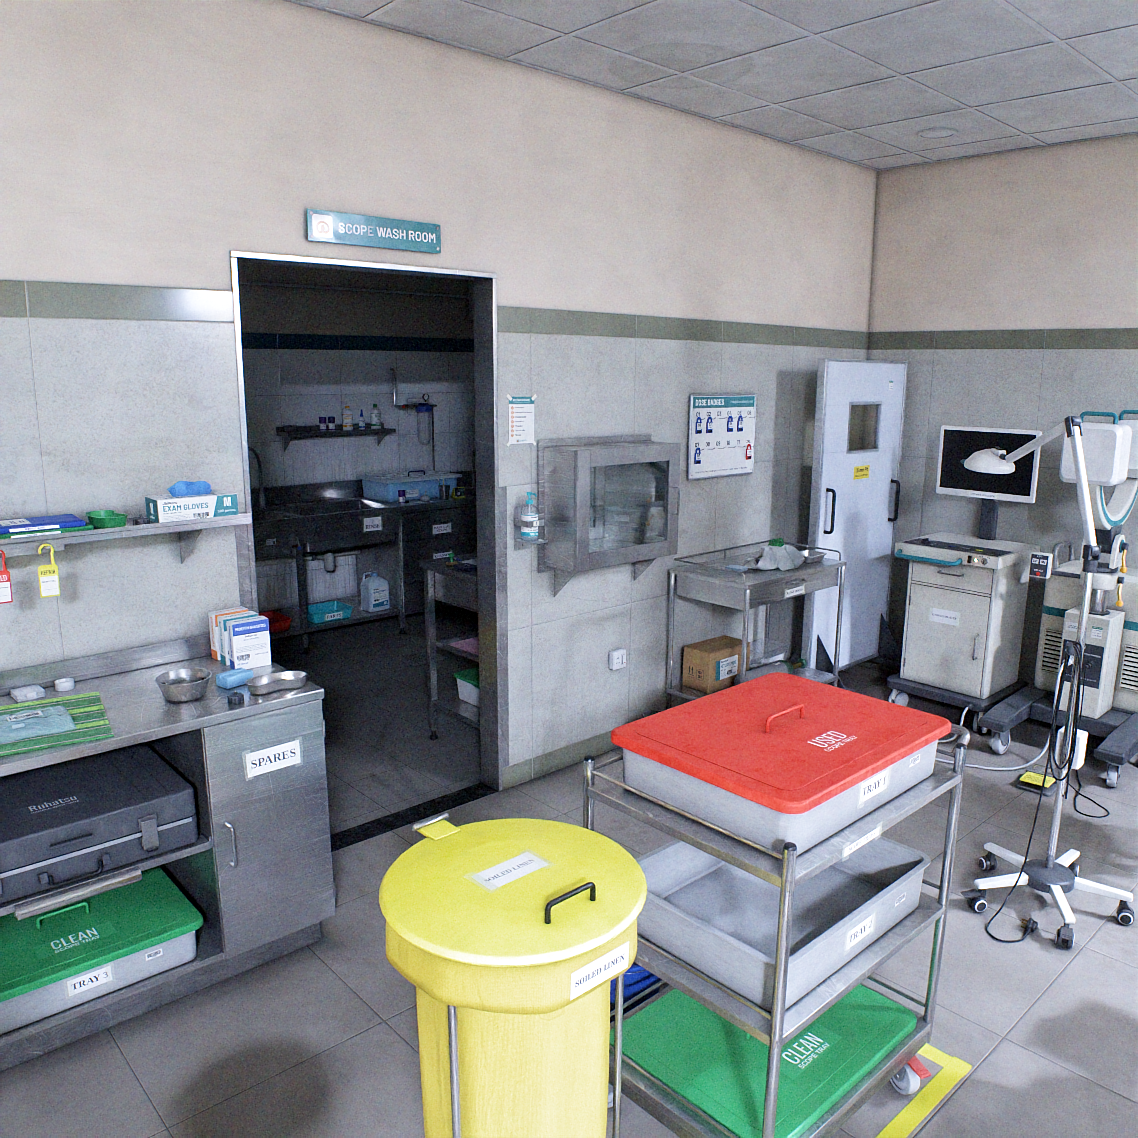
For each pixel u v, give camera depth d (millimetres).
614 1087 1795
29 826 2239
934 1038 2441
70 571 2650
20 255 2434
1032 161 4518
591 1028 1564
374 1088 2263
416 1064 2348
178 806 2442
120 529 2502
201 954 2594
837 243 4981
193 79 2655
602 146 3755
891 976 2707
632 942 1550
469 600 4148
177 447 2803
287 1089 2252
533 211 3574
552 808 3783
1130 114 3865
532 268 3616
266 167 2848
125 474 2712
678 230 4133
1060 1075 2293
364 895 3130
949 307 4950
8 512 2514
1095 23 2872
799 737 1961
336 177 3010
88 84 2471
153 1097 2209
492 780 3956
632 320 4021
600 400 3969
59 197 2474
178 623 2892
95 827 2300
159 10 2558
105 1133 2091
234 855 2526
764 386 4730
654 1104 2002
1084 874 3258
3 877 2165
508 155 3452
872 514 5091
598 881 1601
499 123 3401
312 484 6288
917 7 2803
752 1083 2009
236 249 2829
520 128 3468
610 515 4418
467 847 1710
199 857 2636
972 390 4917
